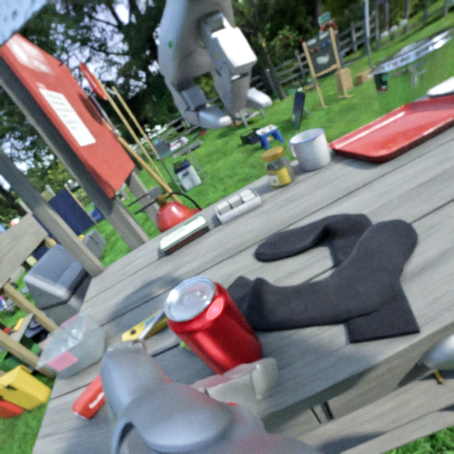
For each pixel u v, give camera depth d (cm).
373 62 543.7
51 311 144.6
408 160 41.2
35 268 132.9
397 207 34.2
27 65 63.0
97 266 74.7
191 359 33.5
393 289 24.2
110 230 448.2
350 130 266.7
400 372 29.1
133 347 18.2
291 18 1073.2
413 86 169.6
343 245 33.5
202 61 21.6
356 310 24.8
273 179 57.6
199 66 22.0
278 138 345.4
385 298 24.0
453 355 25.5
